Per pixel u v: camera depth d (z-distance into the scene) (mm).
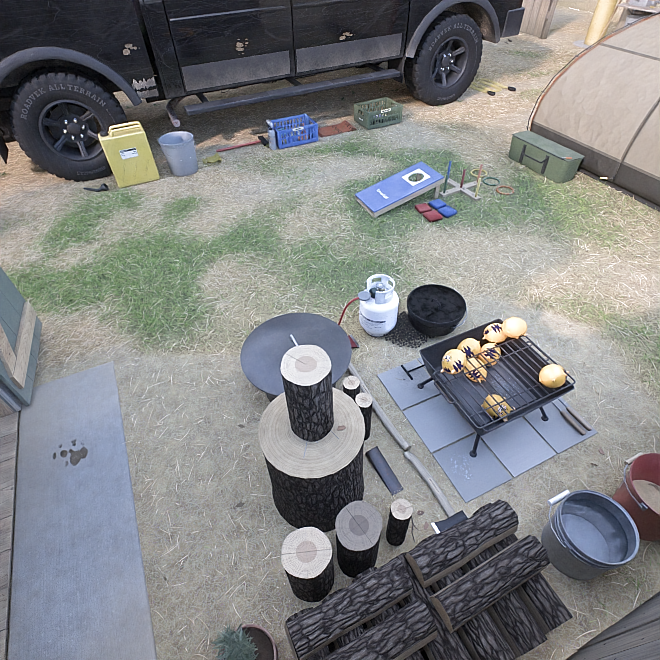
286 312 2472
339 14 3669
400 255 2826
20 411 2047
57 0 2884
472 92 4991
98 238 3079
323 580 1323
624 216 3069
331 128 4321
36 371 2218
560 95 3499
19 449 1903
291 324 2013
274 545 1593
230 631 1158
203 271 2769
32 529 1658
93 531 1646
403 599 1276
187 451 1875
